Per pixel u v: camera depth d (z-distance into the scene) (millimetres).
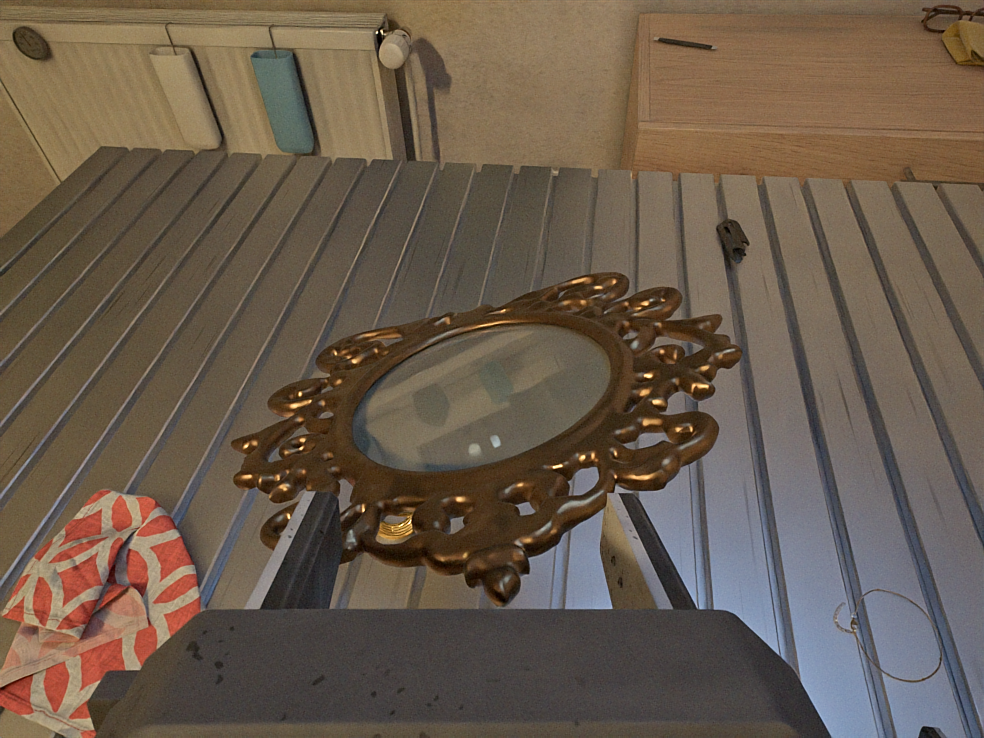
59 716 413
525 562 157
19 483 546
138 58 1372
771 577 468
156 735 90
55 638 437
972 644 420
